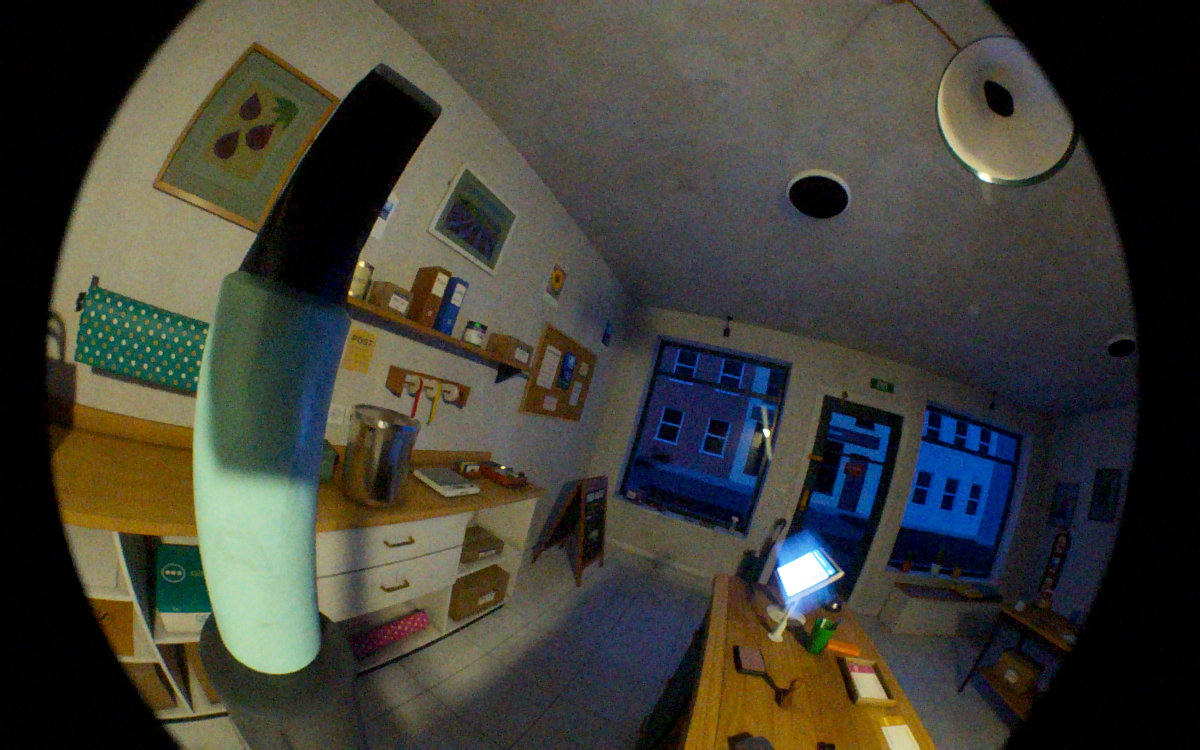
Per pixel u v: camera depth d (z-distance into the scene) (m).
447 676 1.017
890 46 0.317
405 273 1.209
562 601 2.024
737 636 0.658
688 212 1.753
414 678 0.920
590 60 0.861
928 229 0.921
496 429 2.027
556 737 0.832
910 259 1.188
